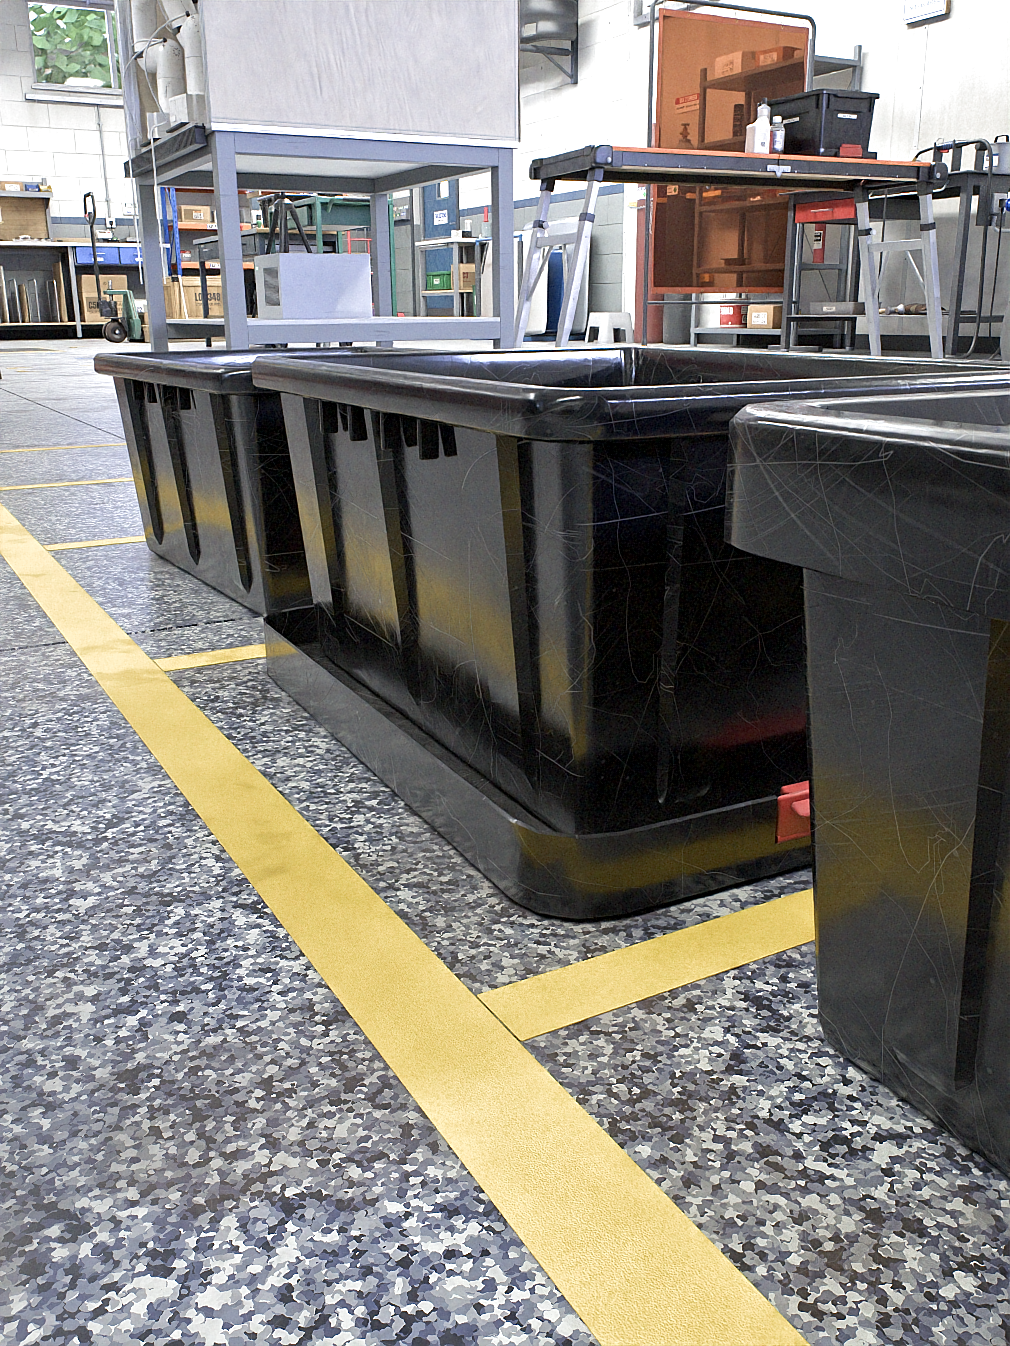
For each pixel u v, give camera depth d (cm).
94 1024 45.7
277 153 306.7
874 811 38.1
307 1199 36.6
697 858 54.2
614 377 96.2
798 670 58.5
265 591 102.4
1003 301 632.8
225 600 112.3
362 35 307.9
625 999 47.0
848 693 37.9
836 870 40.5
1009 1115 35.9
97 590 116.8
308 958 50.1
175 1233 35.3
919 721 34.3
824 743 39.6
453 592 63.0
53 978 48.9
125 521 155.0
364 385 62.9
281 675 84.5
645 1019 45.7
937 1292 33.0
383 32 310.0
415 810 63.9
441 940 51.6
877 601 34.6
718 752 57.1
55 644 98.5
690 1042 44.3
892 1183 37.1
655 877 53.3
